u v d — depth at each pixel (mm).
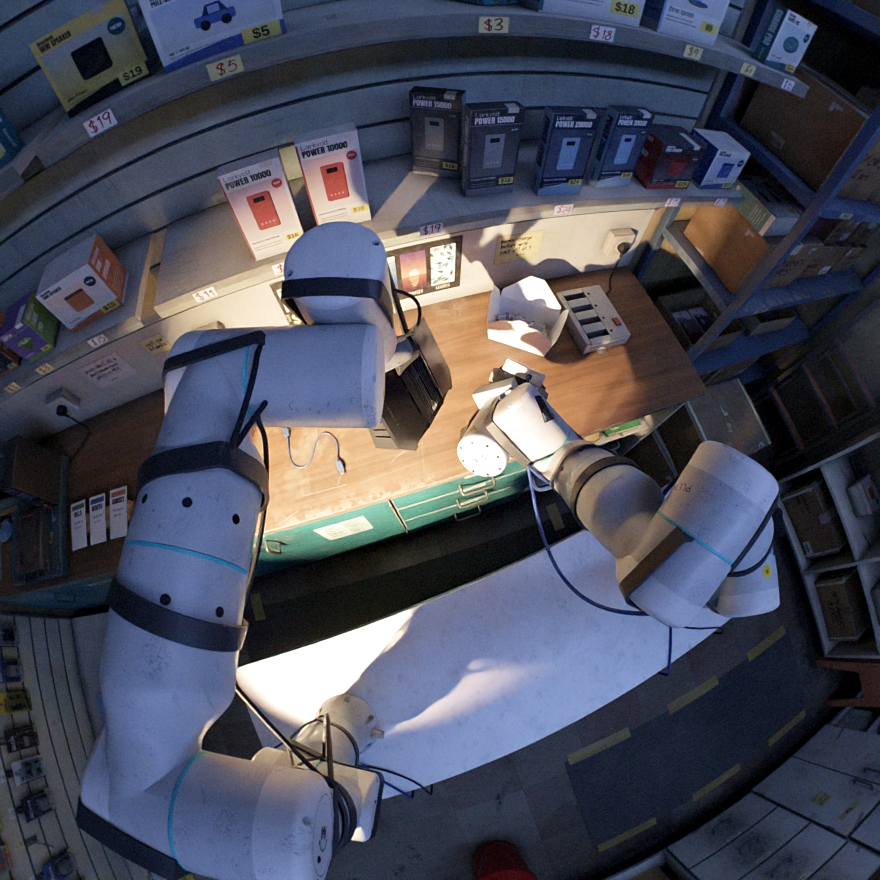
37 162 341
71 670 1068
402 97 588
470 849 1142
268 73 465
